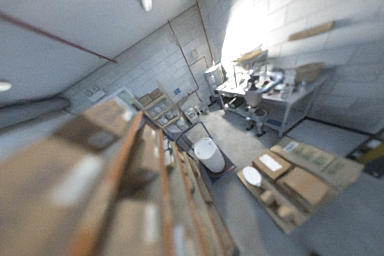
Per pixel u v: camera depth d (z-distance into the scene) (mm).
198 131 2622
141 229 360
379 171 866
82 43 1055
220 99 2626
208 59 2506
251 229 990
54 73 1207
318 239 786
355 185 879
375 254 656
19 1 530
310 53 1025
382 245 664
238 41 1624
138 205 408
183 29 1992
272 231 920
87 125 502
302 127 1329
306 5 870
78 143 523
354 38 777
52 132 455
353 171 764
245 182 1201
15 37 658
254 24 1288
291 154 1023
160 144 920
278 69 1001
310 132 1242
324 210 865
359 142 975
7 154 231
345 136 1056
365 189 841
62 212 249
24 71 929
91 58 1399
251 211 1080
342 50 855
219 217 1101
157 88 2136
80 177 320
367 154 866
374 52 745
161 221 431
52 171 275
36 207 222
